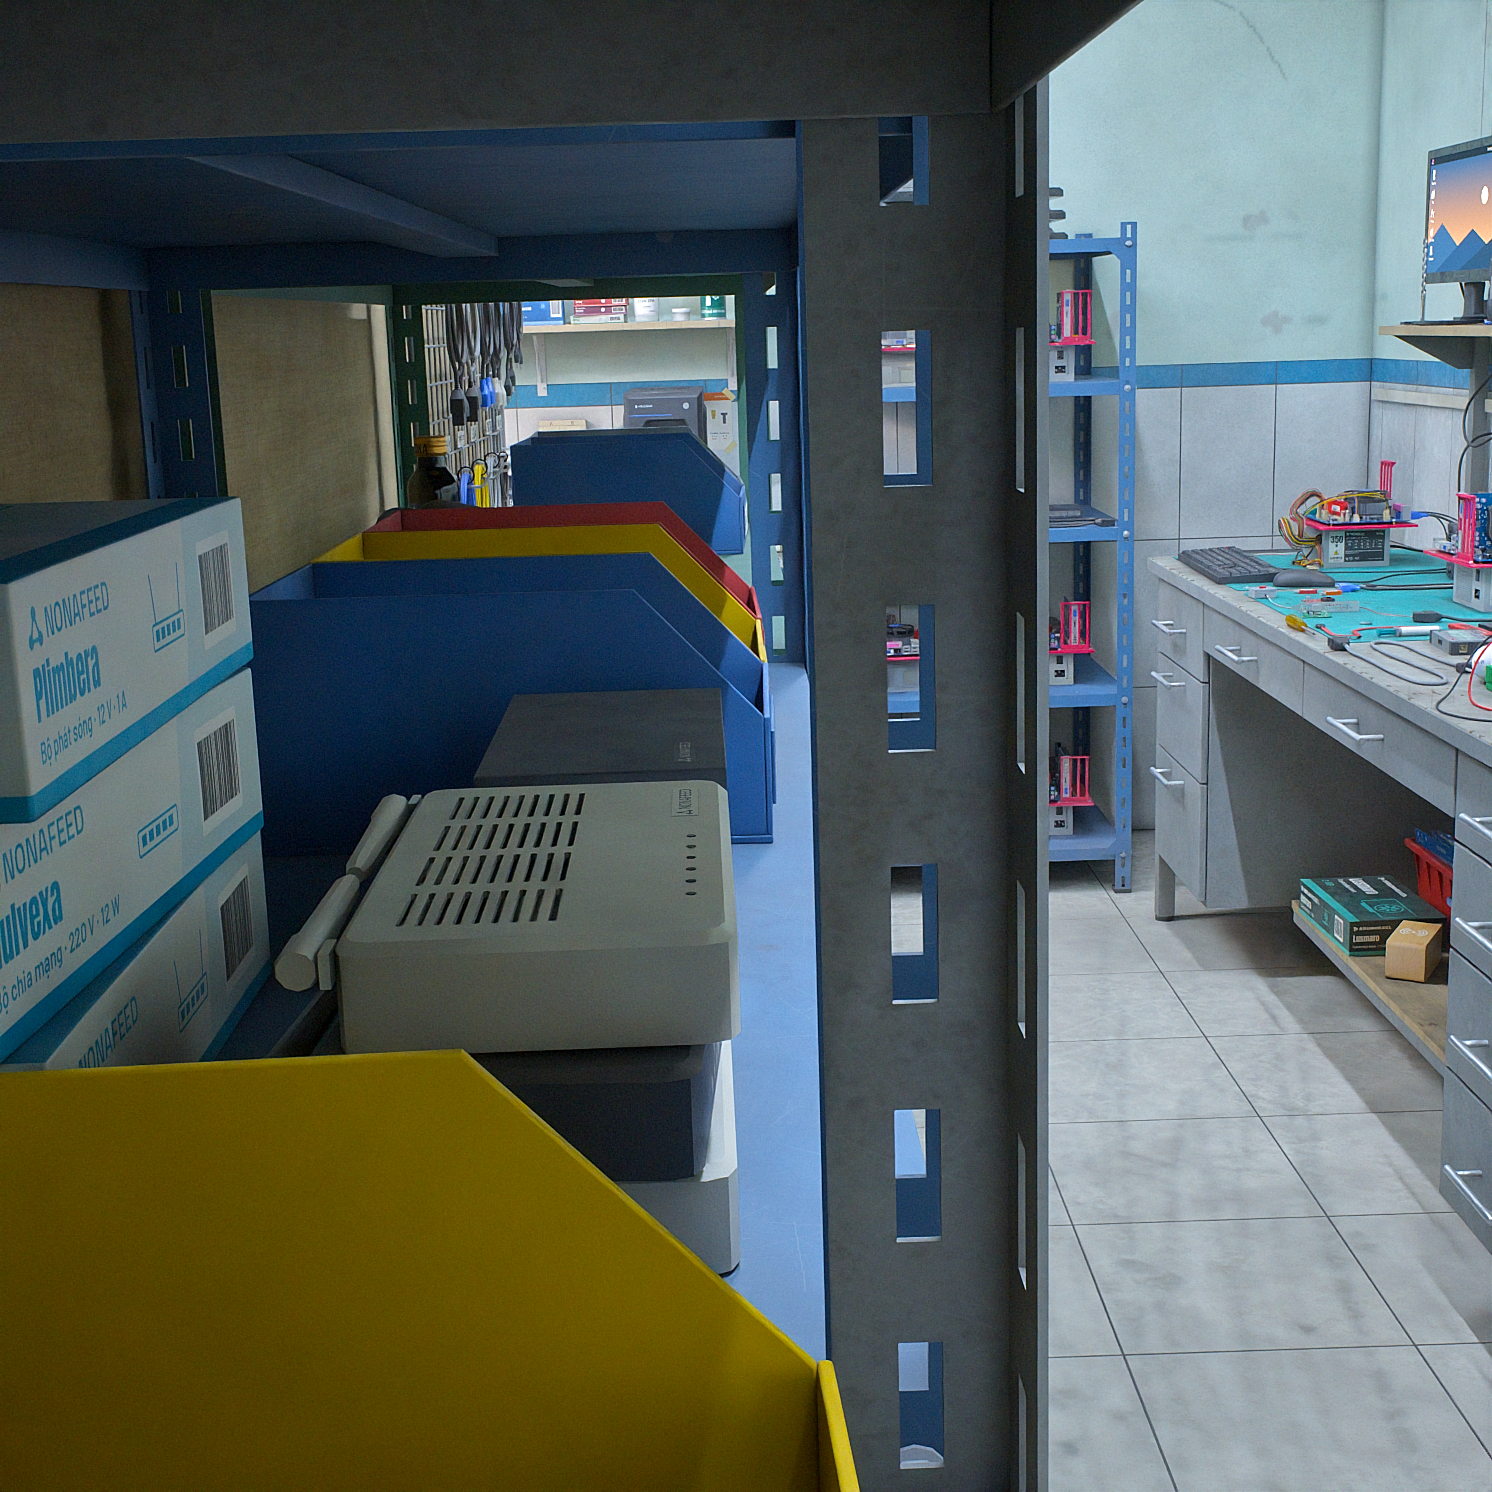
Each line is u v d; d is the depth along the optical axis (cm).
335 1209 32.7
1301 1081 364.4
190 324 135.1
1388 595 377.8
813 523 36.5
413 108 34.6
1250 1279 290.7
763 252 134.3
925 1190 42.4
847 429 36.1
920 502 36.4
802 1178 55.5
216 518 68.2
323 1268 32.9
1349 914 382.8
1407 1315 279.0
